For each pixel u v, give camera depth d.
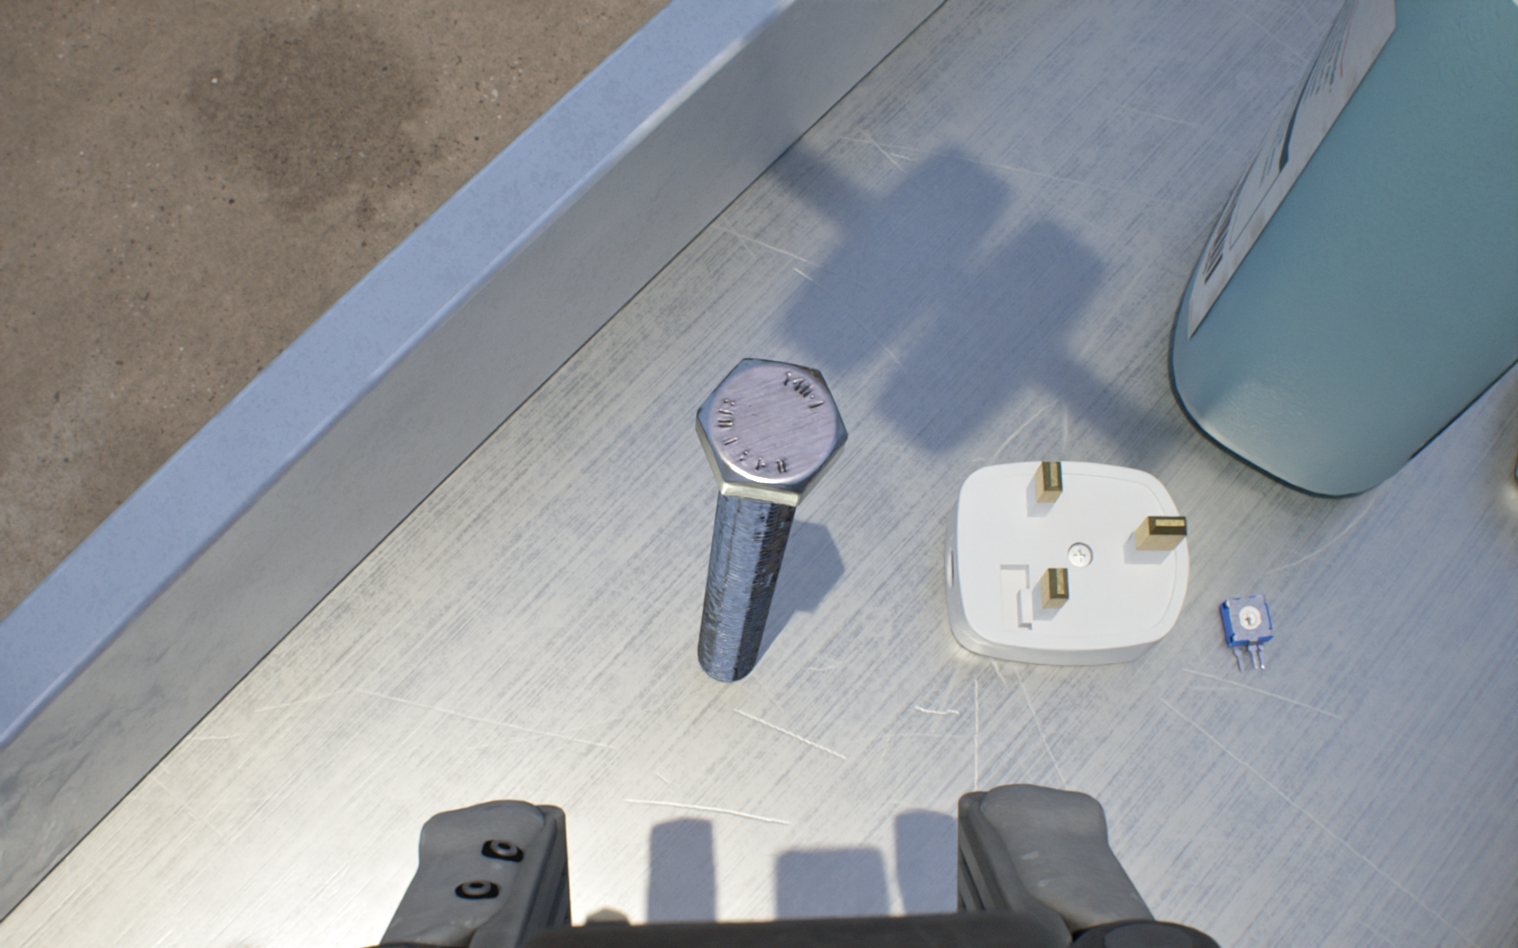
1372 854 0.377
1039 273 0.419
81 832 0.363
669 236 0.403
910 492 0.400
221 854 0.368
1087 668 0.389
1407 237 0.301
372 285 0.335
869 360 0.410
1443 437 0.410
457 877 0.153
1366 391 0.349
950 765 0.380
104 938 0.361
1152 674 0.389
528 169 0.345
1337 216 0.312
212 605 0.338
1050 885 0.147
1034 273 0.419
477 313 0.345
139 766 0.365
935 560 0.395
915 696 0.385
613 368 0.407
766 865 0.372
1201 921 0.371
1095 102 0.436
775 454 0.258
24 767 0.317
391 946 0.139
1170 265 0.422
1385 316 0.324
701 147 0.379
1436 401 0.343
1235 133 0.435
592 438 0.402
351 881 0.368
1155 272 0.421
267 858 0.368
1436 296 0.310
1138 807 0.379
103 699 0.326
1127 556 0.376
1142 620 0.375
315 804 0.372
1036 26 0.442
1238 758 0.383
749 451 0.258
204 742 0.376
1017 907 0.145
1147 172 0.430
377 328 0.333
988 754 0.382
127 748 0.353
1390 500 0.404
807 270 0.417
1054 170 0.429
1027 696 0.386
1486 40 0.259
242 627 0.359
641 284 0.410
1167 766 0.382
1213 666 0.390
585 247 0.366
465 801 0.374
